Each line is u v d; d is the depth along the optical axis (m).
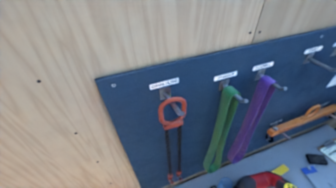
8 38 0.380
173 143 0.908
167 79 0.604
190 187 1.342
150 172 1.037
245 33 0.611
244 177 1.055
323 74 0.999
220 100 0.751
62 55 0.444
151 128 0.756
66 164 0.736
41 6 0.364
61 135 0.620
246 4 0.536
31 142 0.593
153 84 0.596
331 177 1.379
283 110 1.133
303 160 1.479
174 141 0.898
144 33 0.483
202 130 0.926
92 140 0.695
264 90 0.752
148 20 0.463
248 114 0.903
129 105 0.621
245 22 0.580
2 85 0.440
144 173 1.018
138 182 1.106
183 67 0.594
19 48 0.400
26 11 0.361
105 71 0.517
